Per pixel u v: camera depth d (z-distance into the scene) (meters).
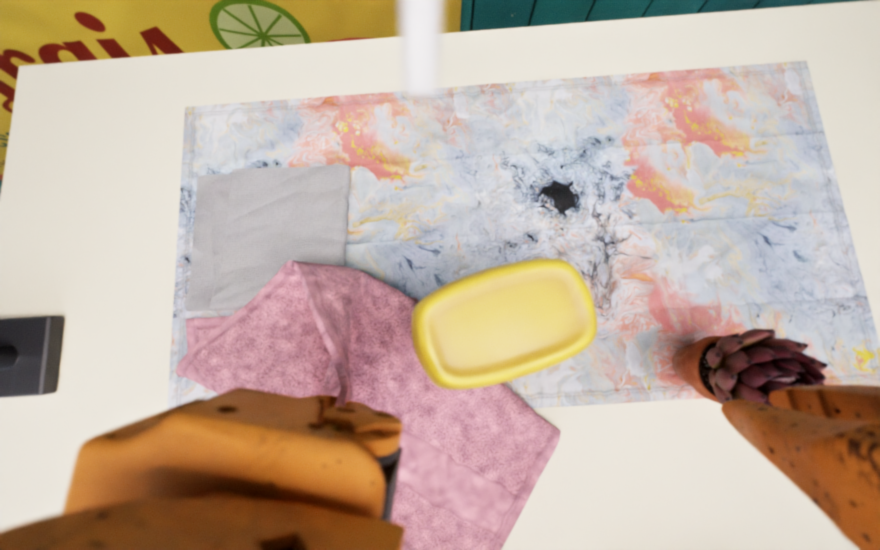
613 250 0.273
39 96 0.310
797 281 0.265
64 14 0.483
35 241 0.289
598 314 0.266
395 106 0.298
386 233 0.280
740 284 0.266
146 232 0.287
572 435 0.254
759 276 0.267
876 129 0.283
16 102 0.310
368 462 0.069
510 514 0.242
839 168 0.279
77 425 0.265
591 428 0.254
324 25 0.539
